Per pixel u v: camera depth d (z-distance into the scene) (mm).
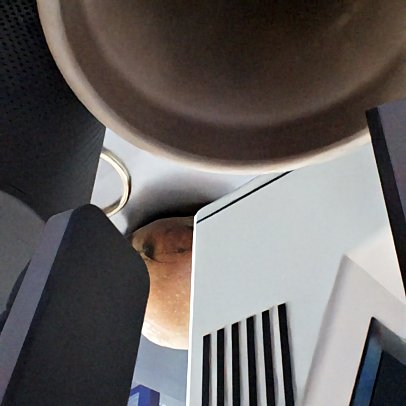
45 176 153
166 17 195
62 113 171
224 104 190
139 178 327
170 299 327
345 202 197
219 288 219
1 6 186
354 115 172
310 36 195
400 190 59
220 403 187
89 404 76
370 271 188
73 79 154
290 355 178
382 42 171
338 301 178
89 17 161
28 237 149
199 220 253
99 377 80
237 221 234
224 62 199
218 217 245
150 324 357
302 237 203
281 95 189
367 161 200
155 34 187
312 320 180
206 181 327
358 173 200
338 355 175
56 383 72
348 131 171
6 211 142
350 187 199
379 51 172
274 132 184
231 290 214
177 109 185
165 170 321
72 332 77
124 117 168
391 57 168
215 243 236
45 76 172
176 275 325
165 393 561
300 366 173
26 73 168
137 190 335
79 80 154
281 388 174
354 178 200
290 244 205
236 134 186
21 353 69
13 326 74
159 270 328
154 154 174
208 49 200
